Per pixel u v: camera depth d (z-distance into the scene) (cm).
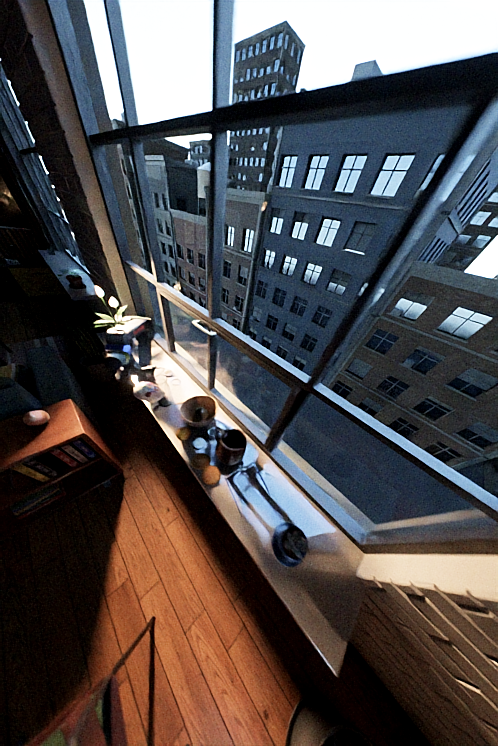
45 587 94.9
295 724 77.7
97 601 94.2
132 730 72.9
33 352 140.2
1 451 79.1
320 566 62.5
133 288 132.5
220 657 87.9
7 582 94.1
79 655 82.7
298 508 74.4
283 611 101.5
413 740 80.4
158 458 150.8
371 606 63.3
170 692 79.7
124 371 70.4
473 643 40.4
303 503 76.1
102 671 80.8
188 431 86.4
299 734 72.2
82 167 89.6
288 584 58.2
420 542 47.6
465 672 44.9
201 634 91.8
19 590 92.9
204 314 77.8
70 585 96.6
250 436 93.2
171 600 98.2
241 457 78.2
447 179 23.4
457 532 41.9
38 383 120.8
